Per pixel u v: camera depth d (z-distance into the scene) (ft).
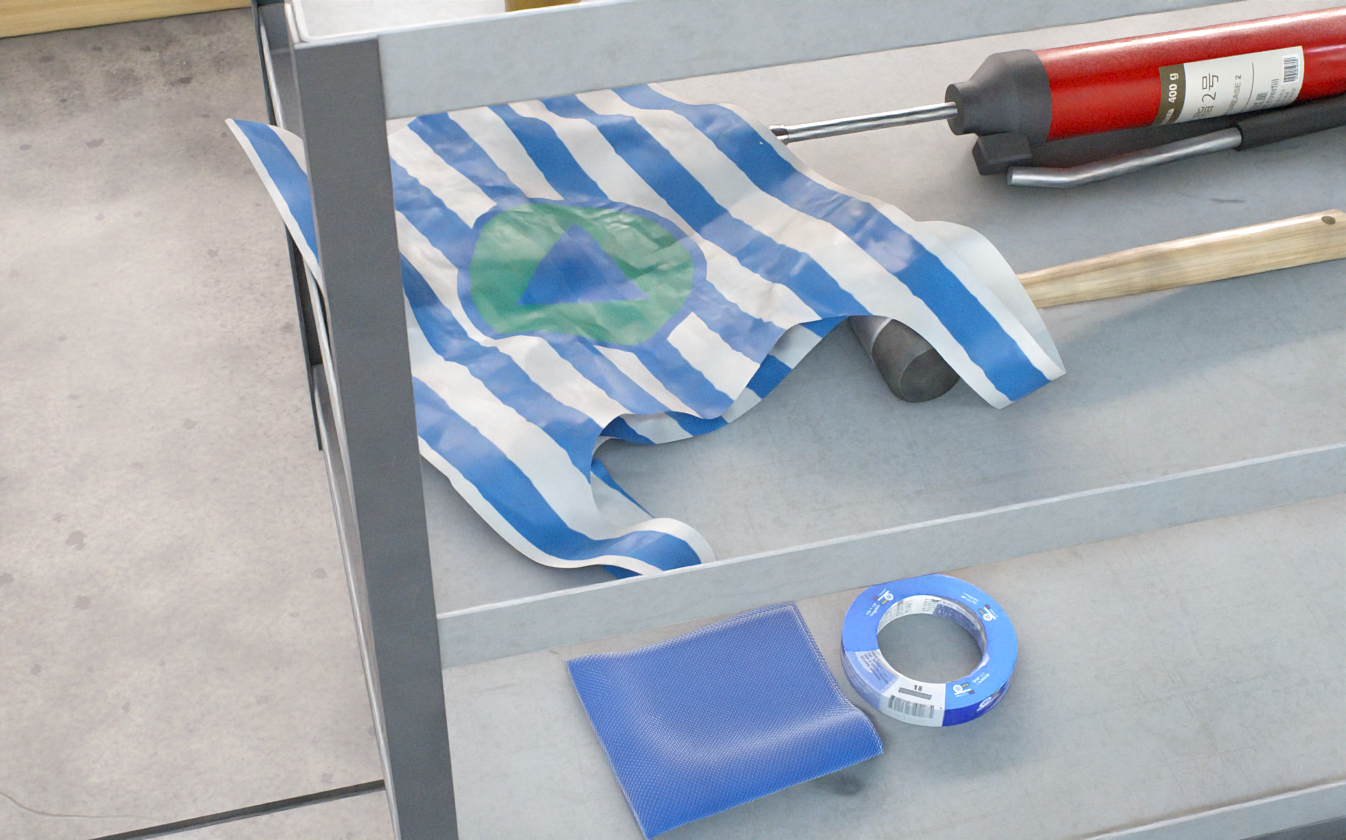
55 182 6.526
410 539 2.871
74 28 7.182
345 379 2.638
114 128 6.750
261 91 6.923
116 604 5.208
